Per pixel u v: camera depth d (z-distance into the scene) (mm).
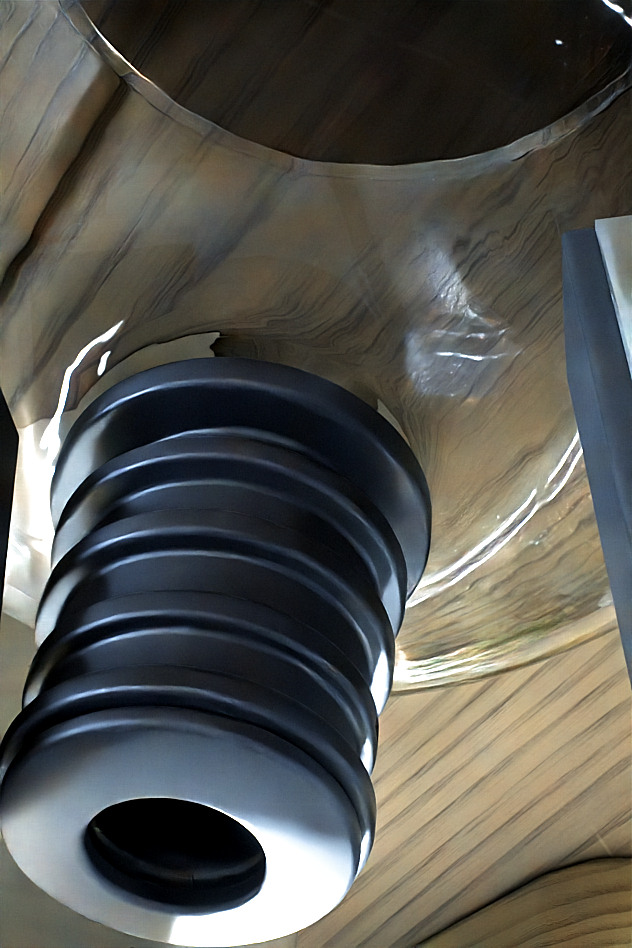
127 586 91
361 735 92
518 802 291
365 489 102
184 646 86
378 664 96
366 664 95
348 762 85
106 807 85
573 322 96
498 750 282
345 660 90
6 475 104
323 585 92
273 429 100
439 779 289
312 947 328
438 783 290
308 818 85
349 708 90
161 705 83
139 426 101
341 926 322
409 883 310
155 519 92
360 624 94
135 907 91
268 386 98
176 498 95
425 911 316
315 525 96
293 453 96
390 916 318
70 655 90
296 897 89
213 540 91
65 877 90
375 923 320
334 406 98
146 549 92
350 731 91
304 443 100
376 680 97
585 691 270
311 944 327
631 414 87
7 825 88
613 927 286
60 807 86
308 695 88
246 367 99
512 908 303
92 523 99
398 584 100
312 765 84
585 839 296
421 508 103
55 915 180
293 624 88
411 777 290
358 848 87
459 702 275
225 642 87
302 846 86
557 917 293
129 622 88
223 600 88
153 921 92
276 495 96
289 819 85
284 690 86
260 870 89
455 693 274
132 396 99
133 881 91
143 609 87
